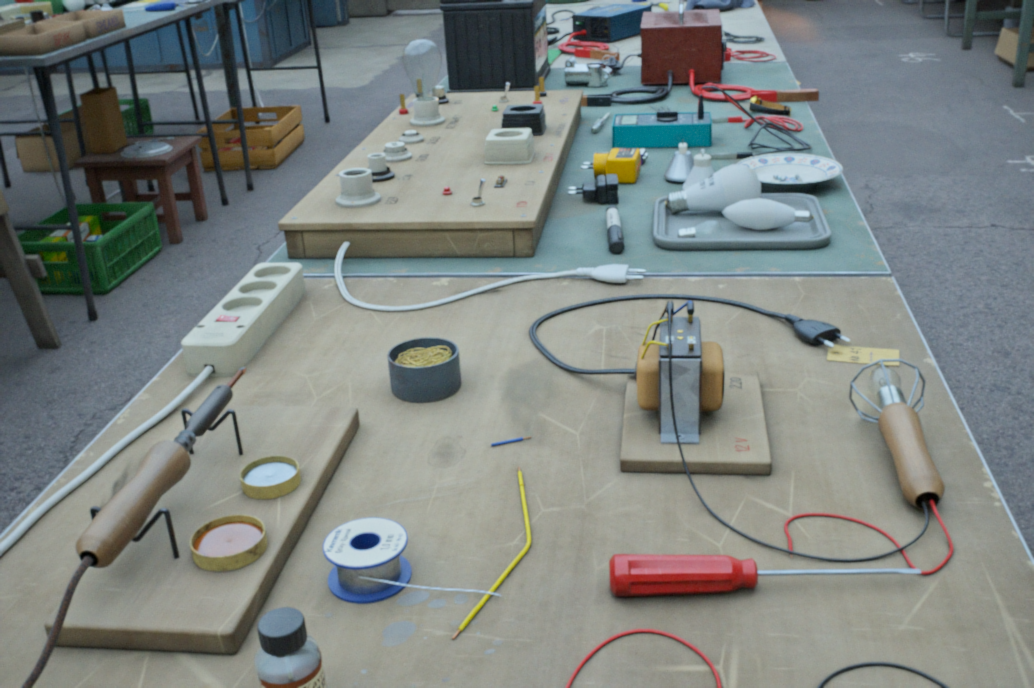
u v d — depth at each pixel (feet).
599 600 2.184
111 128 11.937
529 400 2.991
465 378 3.137
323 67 21.846
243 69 22.132
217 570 2.241
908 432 2.514
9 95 20.883
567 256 4.023
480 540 2.396
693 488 2.480
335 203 4.280
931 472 2.384
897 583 2.183
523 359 3.233
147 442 2.888
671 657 2.021
